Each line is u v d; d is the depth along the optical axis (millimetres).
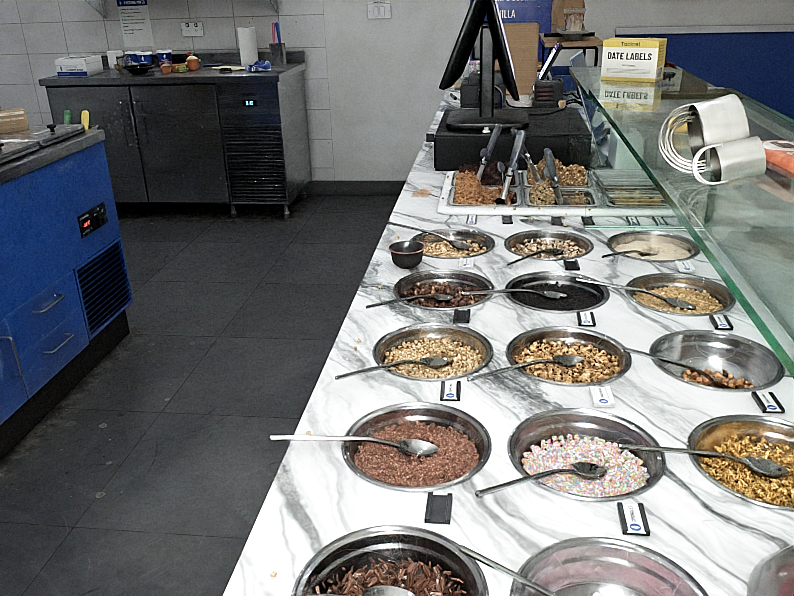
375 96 4881
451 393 954
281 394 2728
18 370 2361
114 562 1961
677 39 4518
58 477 2307
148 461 2371
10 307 2363
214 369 2917
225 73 4389
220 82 4305
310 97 4936
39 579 1911
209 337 3179
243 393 2742
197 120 4434
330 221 4625
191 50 4905
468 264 1371
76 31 4946
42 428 2565
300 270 3871
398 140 4981
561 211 1639
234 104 4370
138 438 2492
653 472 825
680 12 4455
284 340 3132
